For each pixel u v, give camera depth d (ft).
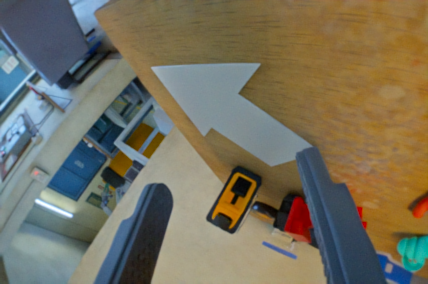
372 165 0.376
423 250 0.427
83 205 13.417
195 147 0.916
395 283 0.930
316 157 0.271
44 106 5.801
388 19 0.168
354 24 0.197
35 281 6.077
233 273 1.653
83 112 5.155
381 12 0.167
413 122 0.242
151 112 9.395
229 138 0.632
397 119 0.258
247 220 1.933
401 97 0.228
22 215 4.038
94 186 13.999
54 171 4.730
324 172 0.247
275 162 0.603
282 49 0.285
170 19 0.346
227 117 0.530
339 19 0.203
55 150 4.676
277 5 0.232
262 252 1.697
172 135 2.998
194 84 0.481
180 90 0.541
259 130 0.501
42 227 10.816
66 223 12.365
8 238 3.687
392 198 0.425
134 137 11.386
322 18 0.214
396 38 0.178
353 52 0.226
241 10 0.264
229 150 0.730
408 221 0.467
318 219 0.197
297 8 0.221
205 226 2.028
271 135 0.490
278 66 0.316
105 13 0.420
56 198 11.573
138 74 0.604
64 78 5.435
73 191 12.700
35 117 5.935
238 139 0.605
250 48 0.315
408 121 0.247
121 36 0.472
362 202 0.529
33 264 7.005
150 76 0.574
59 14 3.302
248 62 0.343
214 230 1.973
